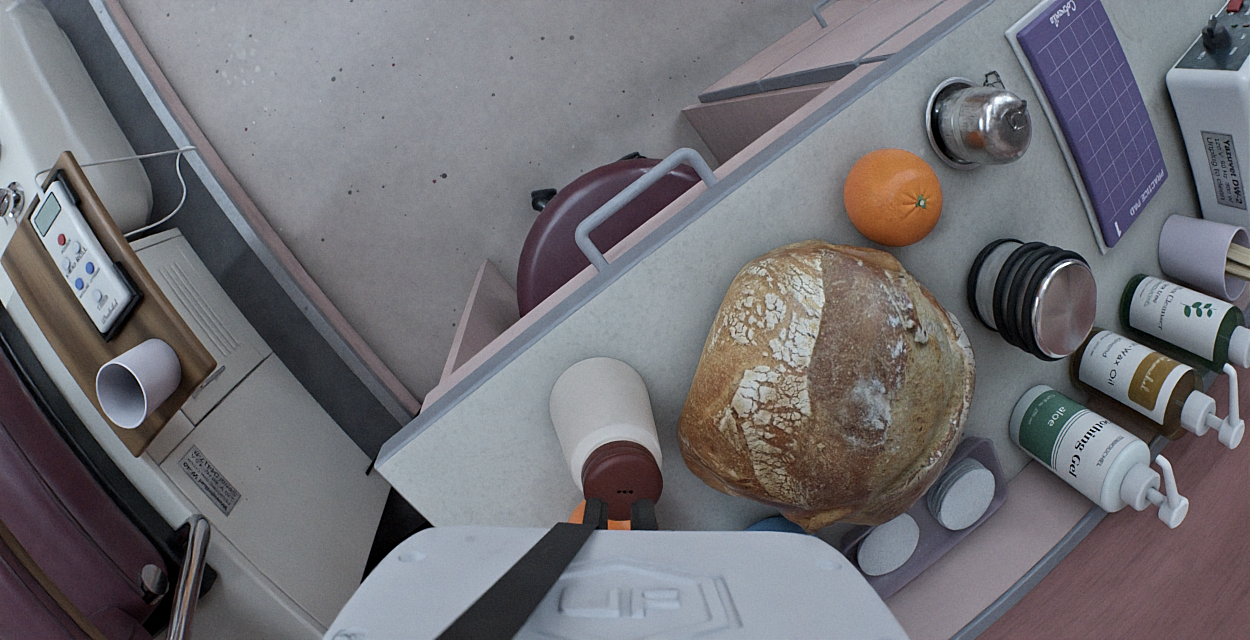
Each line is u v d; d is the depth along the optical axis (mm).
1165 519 302
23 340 542
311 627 719
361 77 1087
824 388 327
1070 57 374
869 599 103
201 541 588
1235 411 287
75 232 503
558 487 419
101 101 882
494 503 415
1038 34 366
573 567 116
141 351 529
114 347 565
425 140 1142
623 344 398
